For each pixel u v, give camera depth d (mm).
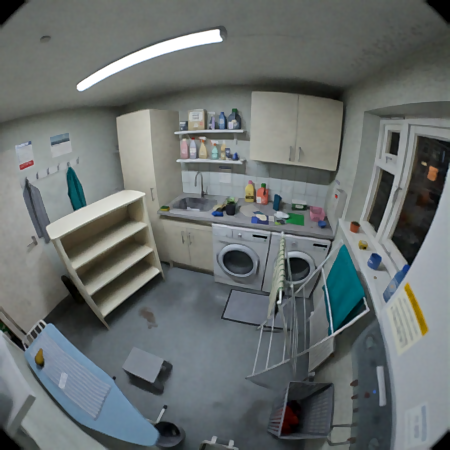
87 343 1330
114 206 1432
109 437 374
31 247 1164
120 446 337
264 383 1178
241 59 945
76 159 1709
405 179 710
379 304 624
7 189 824
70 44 325
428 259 199
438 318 132
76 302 1767
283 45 663
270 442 682
